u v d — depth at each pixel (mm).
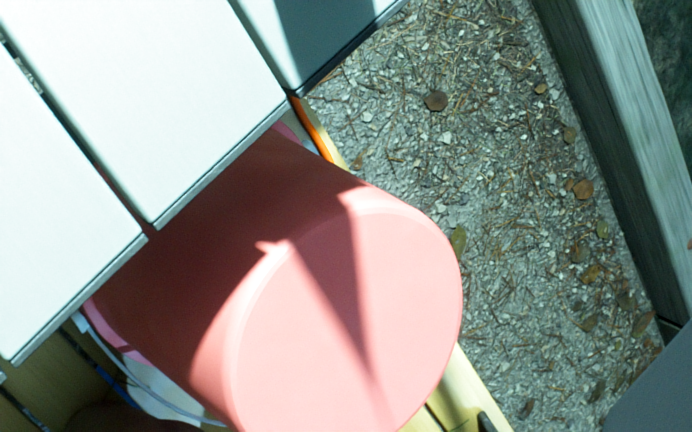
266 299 464
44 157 315
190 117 346
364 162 1344
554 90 1534
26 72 1017
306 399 496
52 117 314
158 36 330
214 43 344
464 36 1396
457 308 547
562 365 1748
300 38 367
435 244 523
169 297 499
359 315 503
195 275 487
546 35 1495
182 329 490
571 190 1626
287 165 528
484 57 1430
